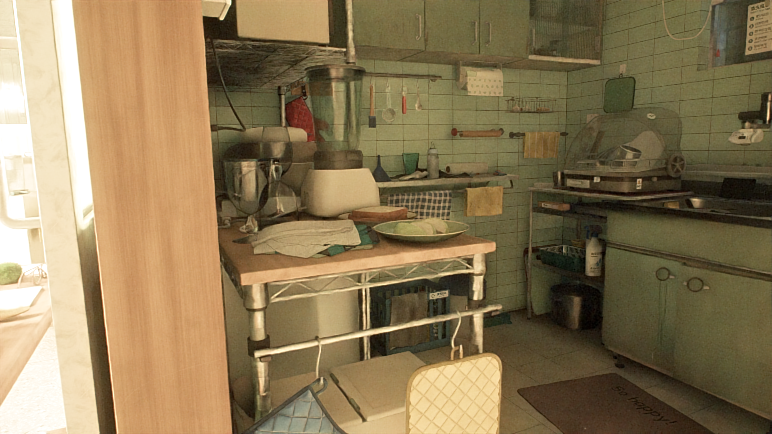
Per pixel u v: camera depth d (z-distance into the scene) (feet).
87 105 1.590
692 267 5.861
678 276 6.014
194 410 1.854
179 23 1.676
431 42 7.247
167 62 1.675
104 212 1.647
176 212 1.744
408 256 2.582
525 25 7.945
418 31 7.134
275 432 2.241
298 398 2.291
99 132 1.613
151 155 1.688
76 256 1.647
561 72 9.653
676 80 7.718
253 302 2.279
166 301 1.765
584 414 6.007
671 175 7.156
